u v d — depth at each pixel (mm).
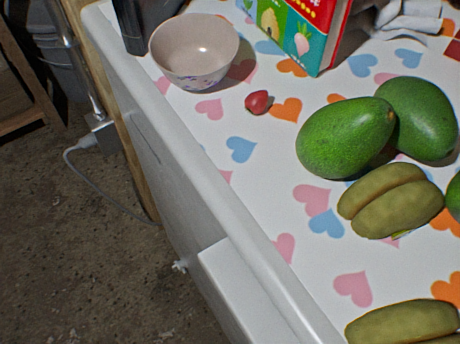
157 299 1209
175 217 789
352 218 378
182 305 1198
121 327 1172
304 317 347
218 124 450
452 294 350
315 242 378
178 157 440
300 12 432
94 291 1227
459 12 528
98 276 1250
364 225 358
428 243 374
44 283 1244
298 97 466
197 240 667
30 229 1337
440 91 378
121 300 1211
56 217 1356
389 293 352
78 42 682
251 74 486
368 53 497
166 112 463
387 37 504
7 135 1535
